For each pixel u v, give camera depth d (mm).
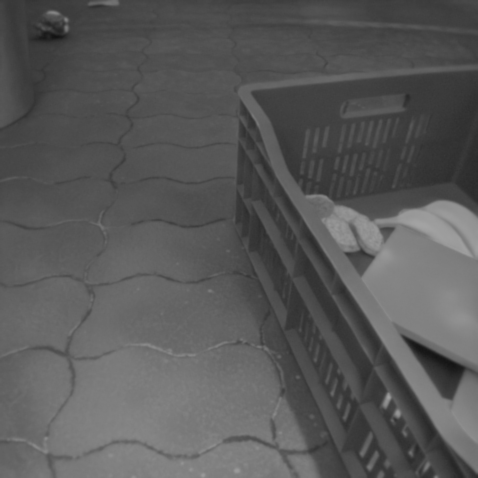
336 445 456
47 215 719
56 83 1067
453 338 472
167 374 522
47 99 1006
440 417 295
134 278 628
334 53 1261
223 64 1180
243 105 579
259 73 1146
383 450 364
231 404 499
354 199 753
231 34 1344
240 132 602
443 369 523
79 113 964
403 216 684
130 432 472
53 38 1284
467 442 277
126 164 831
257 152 549
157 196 765
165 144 886
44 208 731
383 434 373
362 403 391
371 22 1475
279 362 539
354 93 630
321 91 613
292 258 519
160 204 749
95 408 489
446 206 693
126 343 551
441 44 1357
